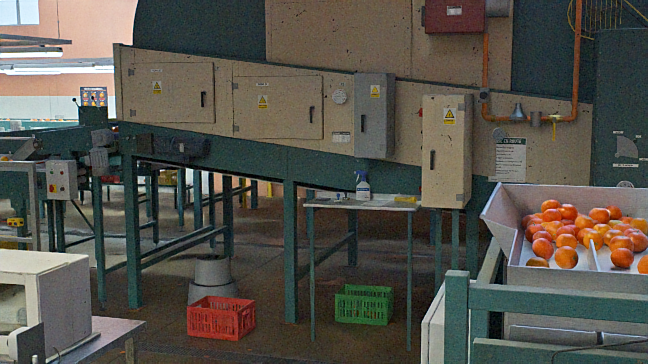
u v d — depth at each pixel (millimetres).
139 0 5795
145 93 5630
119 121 5764
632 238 1952
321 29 5389
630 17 4810
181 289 6542
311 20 5402
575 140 4815
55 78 12742
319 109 5251
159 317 5761
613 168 4427
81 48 12520
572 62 4946
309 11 5398
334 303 6098
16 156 5968
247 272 7117
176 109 5573
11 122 9440
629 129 4374
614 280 1367
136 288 5927
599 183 4461
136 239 5897
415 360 4838
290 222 5472
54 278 2433
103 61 10045
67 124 9964
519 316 1426
